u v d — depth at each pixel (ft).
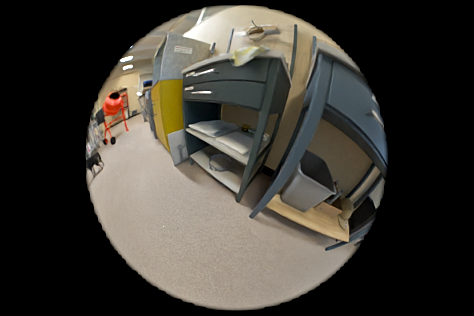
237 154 1.526
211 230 1.511
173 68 1.483
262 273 0.780
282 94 1.152
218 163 2.592
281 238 1.434
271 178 2.773
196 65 0.995
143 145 3.299
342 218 0.823
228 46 1.467
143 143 3.433
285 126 2.079
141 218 1.107
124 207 0.996
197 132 2.011
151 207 1.456
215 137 1.908
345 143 1.158
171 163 2.805
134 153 2.697
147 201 1.521
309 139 0.627
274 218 1.871
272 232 1.575
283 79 0.888
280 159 2.563
